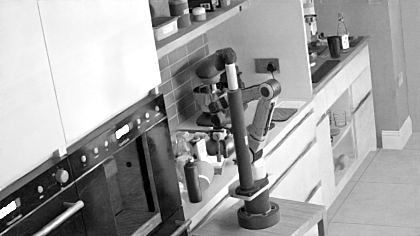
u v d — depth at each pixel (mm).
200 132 4052
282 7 4221
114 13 2664
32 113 2300
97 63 2584
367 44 5614
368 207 5002
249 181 2964
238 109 2877
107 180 2919
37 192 2323
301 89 4336
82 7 2505
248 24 4347
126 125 2738
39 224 2331
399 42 5776
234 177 3464
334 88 4980
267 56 4362
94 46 2567
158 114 2925
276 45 4314
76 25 2480
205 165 3400
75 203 2413
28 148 2286
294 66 4308
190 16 4089
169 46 3570
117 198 2978
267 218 3065
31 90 2295
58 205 2412
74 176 2483
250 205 3088
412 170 5426
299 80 4323
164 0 4078
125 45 2726
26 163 2279
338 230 4775
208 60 4116
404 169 5464
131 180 2952
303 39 4230
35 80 2310
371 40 5645
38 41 2318
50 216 2378
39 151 2331
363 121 5546
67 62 2444
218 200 3333
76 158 2492
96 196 2589
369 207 4999
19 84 2247
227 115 4164
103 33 2610
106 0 2621
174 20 3724
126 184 2969
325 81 4756
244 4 4251
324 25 5772
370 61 5704
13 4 2214
